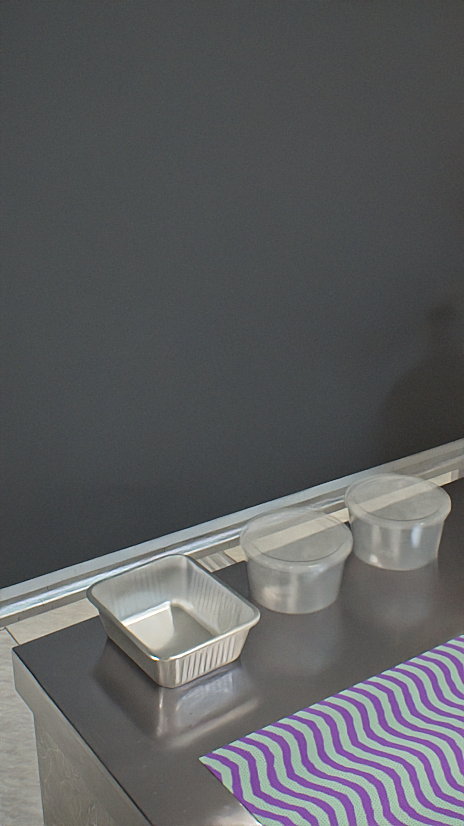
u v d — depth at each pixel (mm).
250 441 1239
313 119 1123
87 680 960
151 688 951
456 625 1042
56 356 1052
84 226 1017
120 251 1050
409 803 829
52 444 1087
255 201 1119
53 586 1174
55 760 1011
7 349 1019
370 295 1263
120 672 971
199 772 858
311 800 830
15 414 1050
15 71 926
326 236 1191
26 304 1013
